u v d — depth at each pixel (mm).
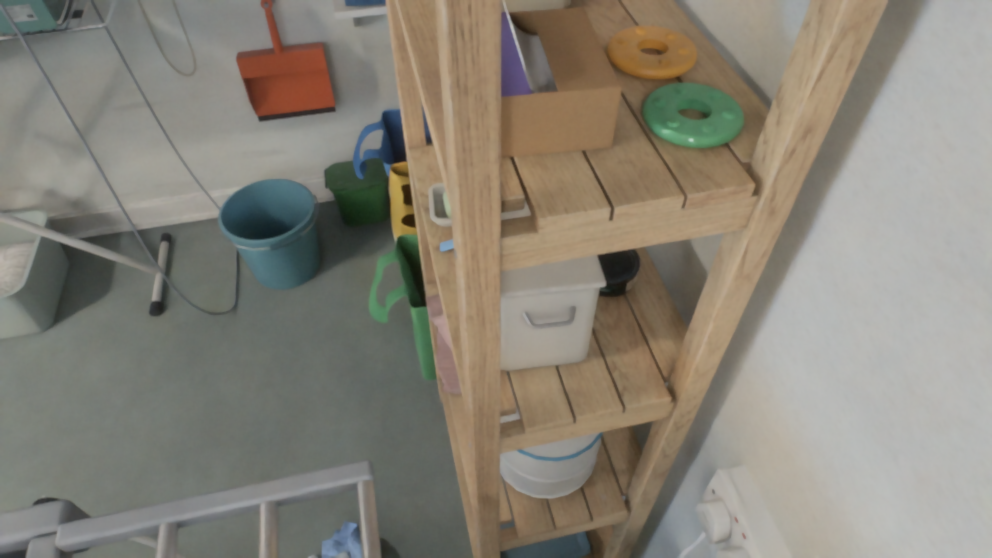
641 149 558
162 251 2091
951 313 458
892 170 488
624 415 795
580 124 536
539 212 506
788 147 498
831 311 587
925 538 520
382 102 2076
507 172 538
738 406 791
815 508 666
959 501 480
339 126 2106
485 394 670
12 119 1845
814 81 454
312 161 2183
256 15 1785
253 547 1506
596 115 531
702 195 522
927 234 466
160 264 2053
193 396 1770
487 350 610
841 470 612
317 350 1870
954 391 467
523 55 559
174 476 1619
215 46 1822
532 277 703
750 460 785
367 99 2056
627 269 883
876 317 532
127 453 1660
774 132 507
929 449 500
